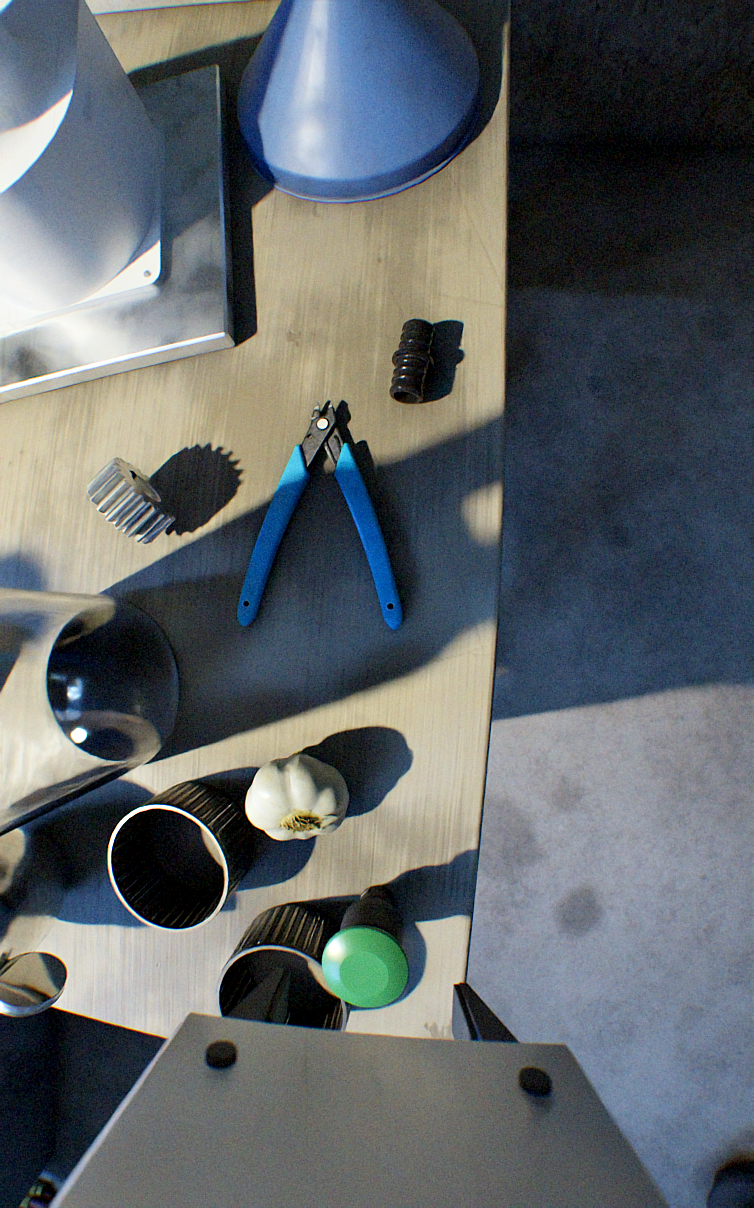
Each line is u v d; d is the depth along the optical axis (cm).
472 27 25.8
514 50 86.8
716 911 91.4
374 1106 7.0
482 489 24.0
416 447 24.5
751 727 93.1
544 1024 94.2
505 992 95.8
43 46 18.9
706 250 100.2
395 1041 8.9
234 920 24.2
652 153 103.2
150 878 23.6
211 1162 5.7
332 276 25.8
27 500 27.4
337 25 20.2
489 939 97.0
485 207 24.9
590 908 94.9
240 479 25.6
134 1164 5.5
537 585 100.8
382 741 23.8
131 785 25.4
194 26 28.4
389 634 24.1
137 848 23.8
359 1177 5.7
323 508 24.9
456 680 23.6
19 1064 95.6
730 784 92.9
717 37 79.8
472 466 24.1
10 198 18.9
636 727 96.3
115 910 25.1
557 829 96.9
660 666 96.5
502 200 24.8
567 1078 7.9
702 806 93.4
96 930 25.1
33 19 19.2
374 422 24.9
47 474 27.3
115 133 21.5
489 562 23.7
